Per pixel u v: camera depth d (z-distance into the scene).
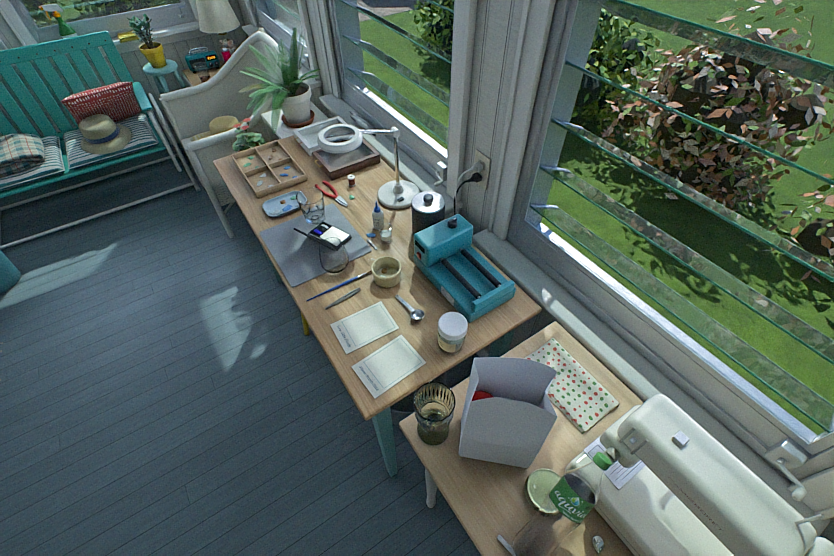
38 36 2.391
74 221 2.503
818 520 0.814
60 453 1.643
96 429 1.705
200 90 2.411
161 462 1.617
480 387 0.845
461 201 1.479
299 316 2.071
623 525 0.764
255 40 2.288
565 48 0.879
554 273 1.218
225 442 1.665
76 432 1.698
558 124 1.012
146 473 1.591
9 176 2.196
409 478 1.569
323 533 1.454
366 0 1.468
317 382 1.834
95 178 2.795
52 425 1.718
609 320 1.108
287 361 1.904
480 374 0.805
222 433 1.689
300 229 1.396
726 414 0.926
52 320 2.071
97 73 2.636
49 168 2.246
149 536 1.453
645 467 0.824
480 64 1.099
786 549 0.563
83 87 2.474
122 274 2.270
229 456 1.629
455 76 1.180
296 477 1.576
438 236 1.178
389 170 1.623
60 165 2.288
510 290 1.143
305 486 1.555
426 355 1.078
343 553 1.414
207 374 1.865
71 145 2.394
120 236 2.471
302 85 1.946
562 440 0.931
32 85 2.353
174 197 2.712
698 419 0.949
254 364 1.896
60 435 1.691
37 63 2.322
